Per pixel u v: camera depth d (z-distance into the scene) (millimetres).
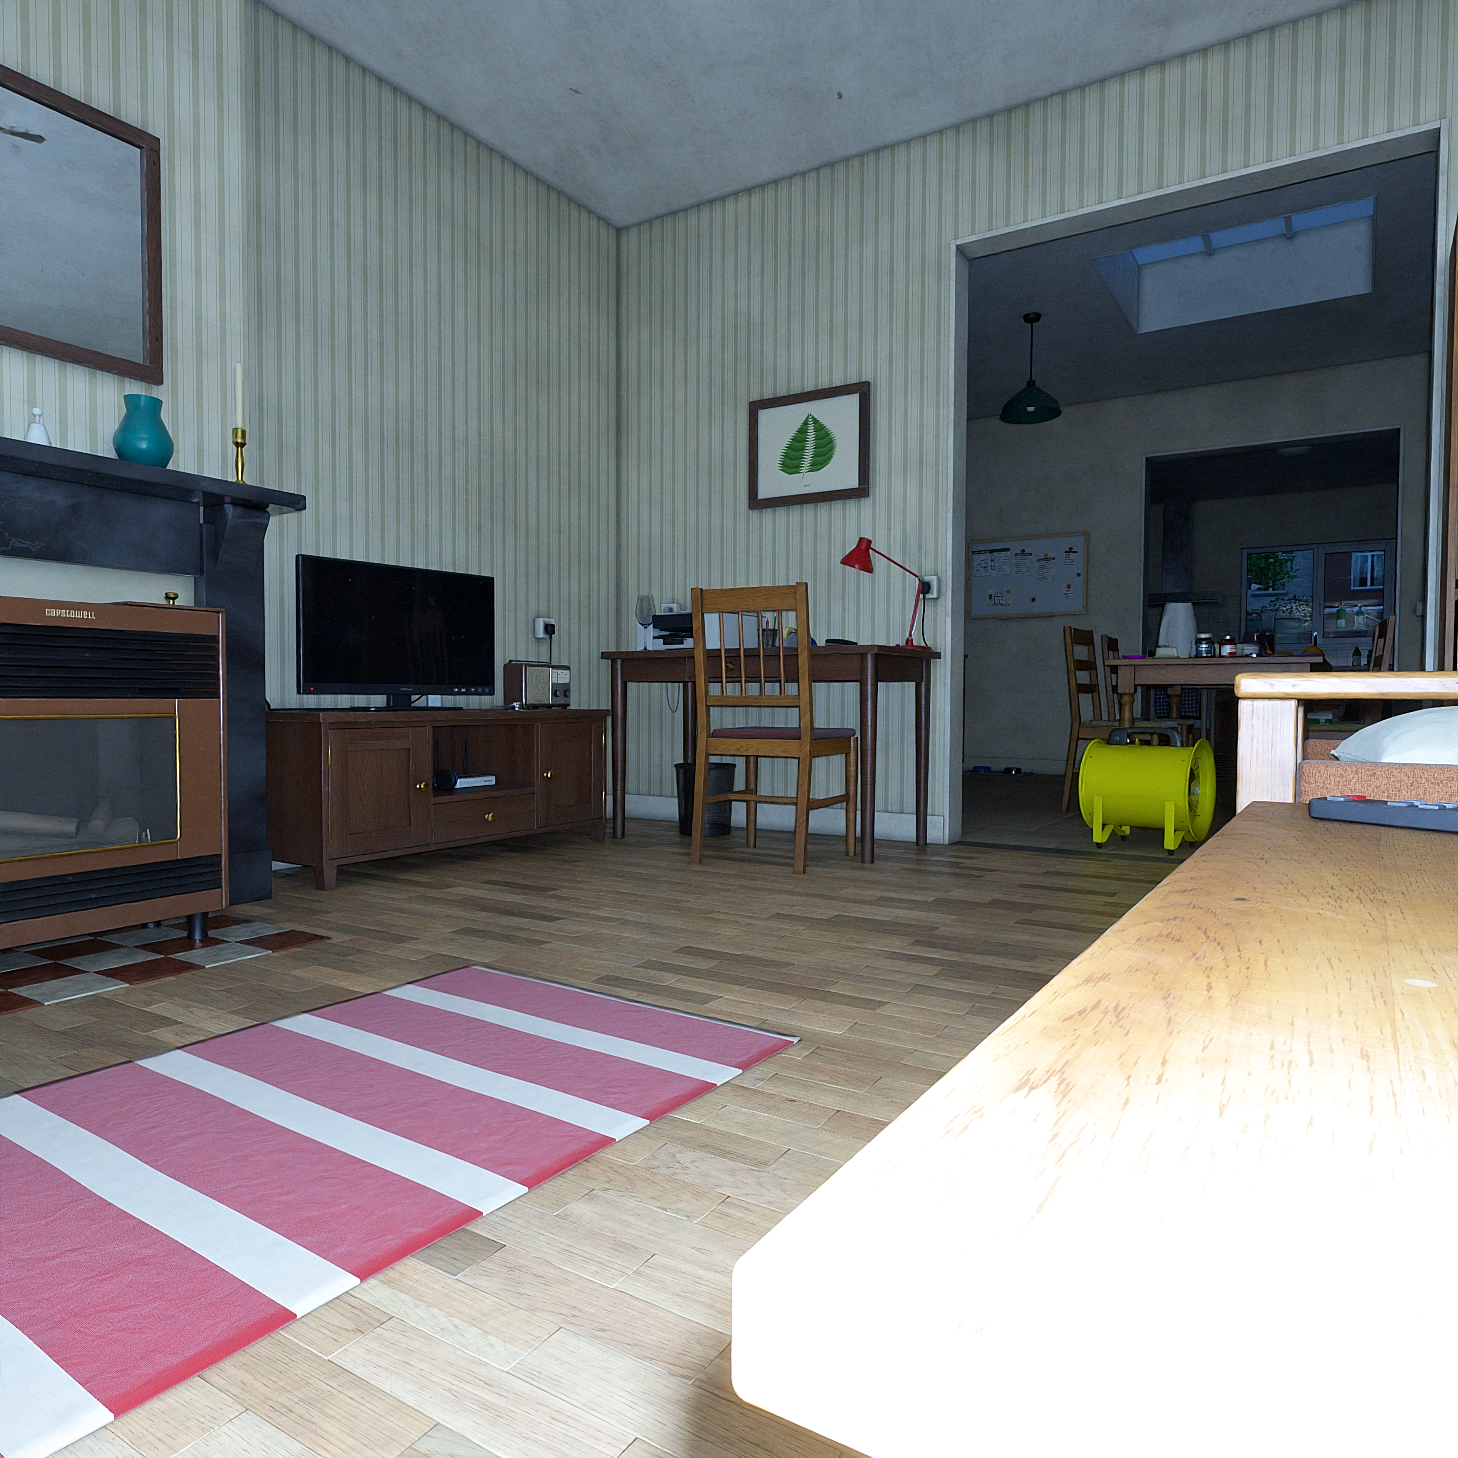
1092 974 392
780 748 3313
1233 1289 183
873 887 3006
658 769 4632
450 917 2569
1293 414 6646
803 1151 1253
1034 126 3653
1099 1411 155
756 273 4288
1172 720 5540
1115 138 3507
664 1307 931
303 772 2930
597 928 2455
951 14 3189
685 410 4500
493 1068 1512
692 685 4411
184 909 2250
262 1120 1322
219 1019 1751
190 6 2621
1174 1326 172
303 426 3311
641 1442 762
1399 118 3071
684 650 3775
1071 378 6797
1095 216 3586
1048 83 3544
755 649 3610
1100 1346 166
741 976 2038
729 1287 963
